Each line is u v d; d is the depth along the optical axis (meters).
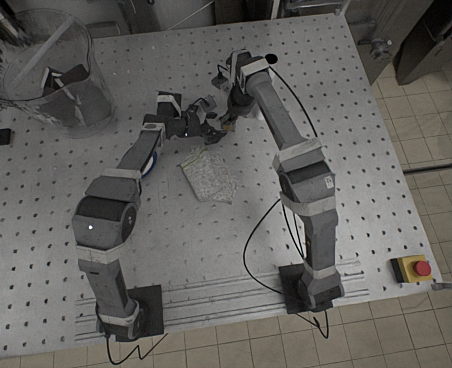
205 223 0.794
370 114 0.912
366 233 0.791
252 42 1.009
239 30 1.028
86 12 1.035
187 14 1.174
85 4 1.006
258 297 0.730
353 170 0.847
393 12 1.319
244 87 0.558
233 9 2.174
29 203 0.812
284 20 1.044
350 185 0.832
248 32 1.025
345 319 1.461
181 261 0.760
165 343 1.424
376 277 0.747
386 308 1.478
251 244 0.775
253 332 1.441
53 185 0.830
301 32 1.025
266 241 0.777
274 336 1.435
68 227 0.802
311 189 0.447
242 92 0.619
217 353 1.409
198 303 0.710
